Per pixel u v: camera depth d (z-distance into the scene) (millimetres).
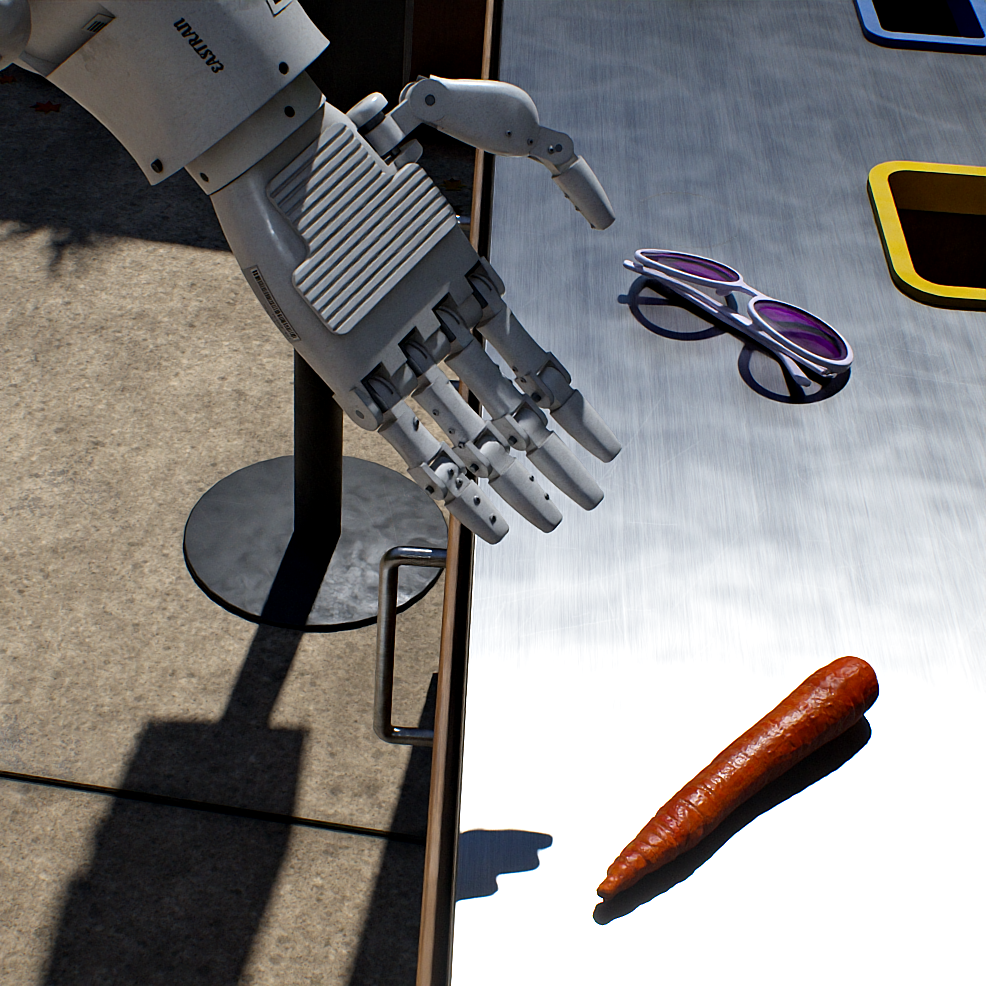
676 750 738
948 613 816
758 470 890
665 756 734
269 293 612
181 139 583
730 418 922
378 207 624
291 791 1939
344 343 615
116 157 2990
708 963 656
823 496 877
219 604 2160
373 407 625
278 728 2009
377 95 629
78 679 2046
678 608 806
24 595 2148
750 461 895
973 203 1150
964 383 963
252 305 2672
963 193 1146
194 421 2440
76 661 2068
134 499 2302
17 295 2648
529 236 1050
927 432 925
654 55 1255
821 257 1055
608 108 1186
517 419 662
